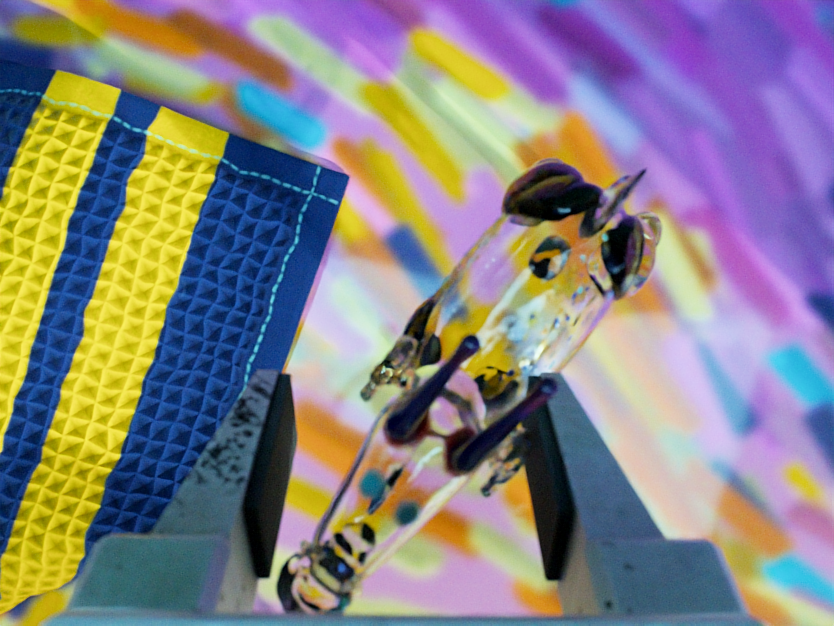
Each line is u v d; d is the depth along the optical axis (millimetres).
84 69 188
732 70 171
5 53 190
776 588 172
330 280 182
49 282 167
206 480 87
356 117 180
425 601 181
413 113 179
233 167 177
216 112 184
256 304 179
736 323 172
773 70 170
